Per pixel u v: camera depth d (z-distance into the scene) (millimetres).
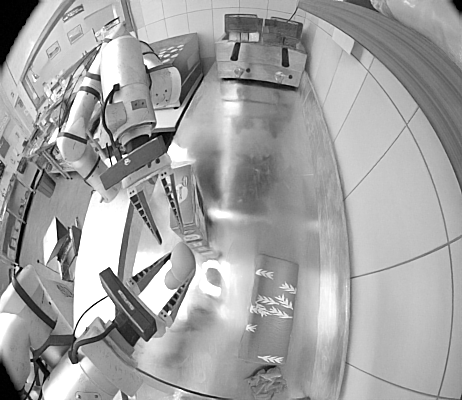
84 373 73
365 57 256
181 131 701
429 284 119
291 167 638
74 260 1199
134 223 1455
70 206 1480
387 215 251
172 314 226
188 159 637
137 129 217
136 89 190
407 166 191
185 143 671
